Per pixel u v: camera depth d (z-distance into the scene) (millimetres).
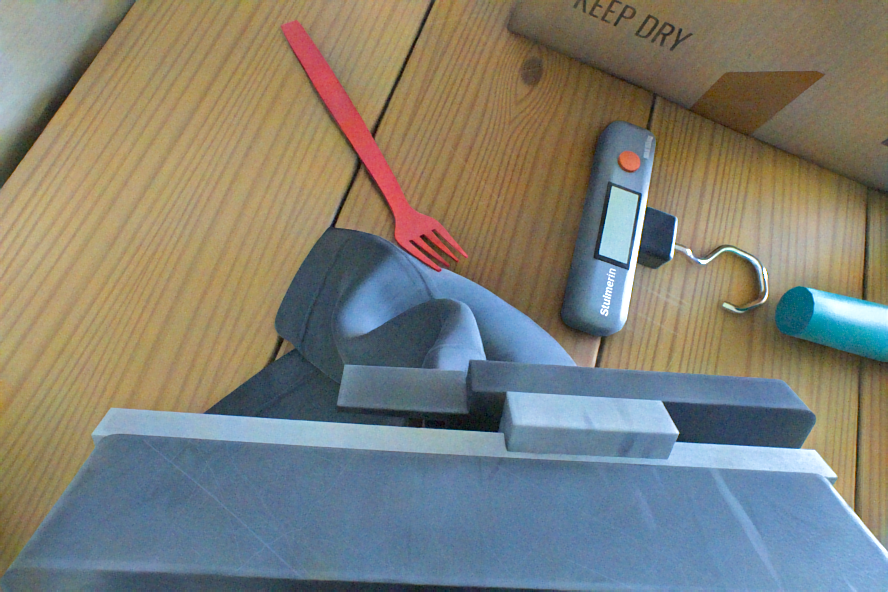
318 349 283
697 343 330
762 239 363
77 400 266
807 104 348
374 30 364
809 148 378
